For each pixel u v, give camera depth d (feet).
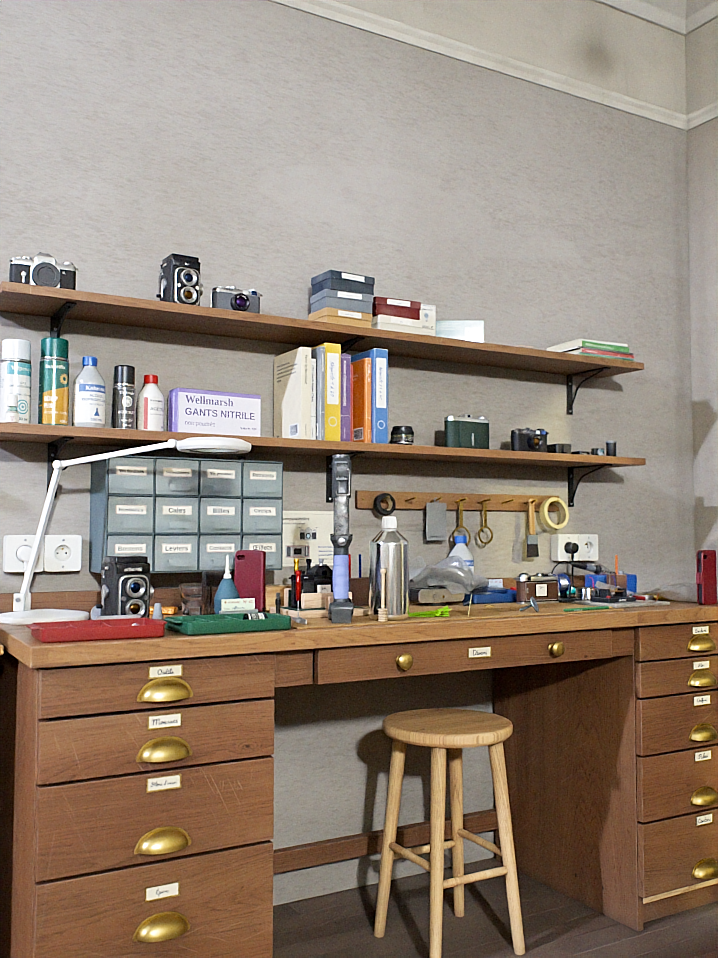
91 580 7.186
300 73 8.340
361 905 7.812
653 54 10.673
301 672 5.966
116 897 5.246
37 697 5.151
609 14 10.347
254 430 7.619
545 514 9.244
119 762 5.293
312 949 6.995
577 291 9.892
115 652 5.232
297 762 7.980
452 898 7.969
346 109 8.563
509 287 9.426
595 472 9.888
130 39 7.564
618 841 7.519
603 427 9.980
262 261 8.056
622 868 7.473
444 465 8.911
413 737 6.782
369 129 8.678
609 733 7.643
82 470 7.195
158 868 5.374
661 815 7.414
